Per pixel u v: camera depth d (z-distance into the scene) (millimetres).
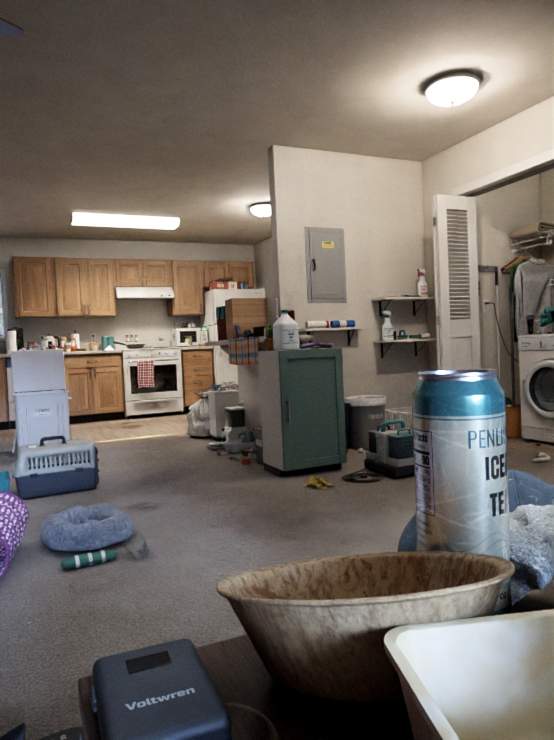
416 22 2854
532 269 4826
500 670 262
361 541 2399
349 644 276
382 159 4893
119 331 7914
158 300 8117
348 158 4755
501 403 398
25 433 4635
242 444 4584
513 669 262
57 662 1552
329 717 291
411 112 3967
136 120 3891
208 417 5473
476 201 4873
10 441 5856
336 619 275
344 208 4746
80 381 7132
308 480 3385
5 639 1693
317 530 2569
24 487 3376
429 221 5008
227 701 340
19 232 7131
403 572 399
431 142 4582
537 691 262
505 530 401
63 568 2215
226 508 2996
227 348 4940
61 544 2378
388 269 4934
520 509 497
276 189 4491
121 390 7337
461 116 4078
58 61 3073
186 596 1935
